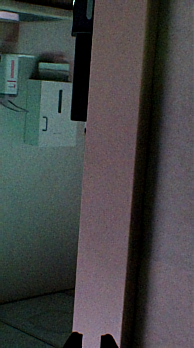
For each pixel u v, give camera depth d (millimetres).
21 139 3817
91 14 2552
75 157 4124
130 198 532
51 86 3753
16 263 3915
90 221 565
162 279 531
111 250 549
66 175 4093
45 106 3743
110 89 544
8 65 3570
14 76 3606
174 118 516
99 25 550
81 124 4122
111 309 552
